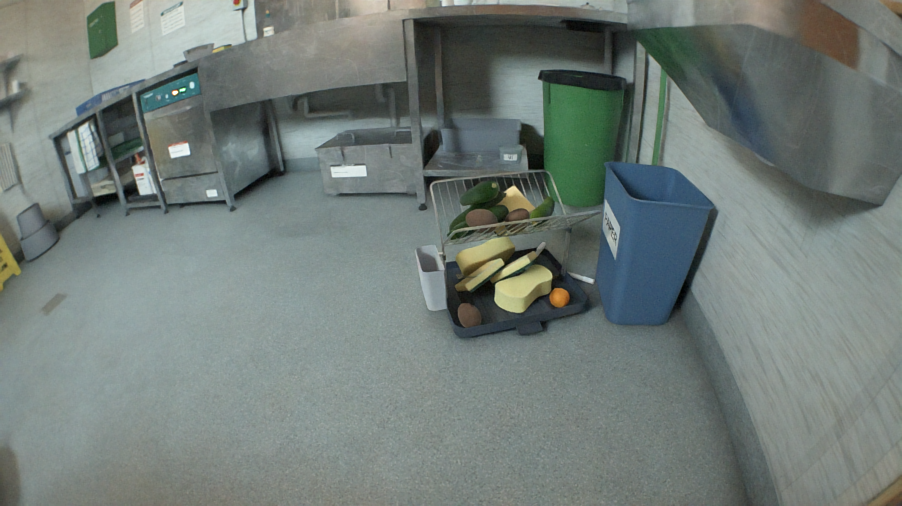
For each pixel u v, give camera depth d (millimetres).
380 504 604
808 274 457
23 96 1315
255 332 1033
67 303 1129
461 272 1233
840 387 331
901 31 115
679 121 1028
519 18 1355
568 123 1510
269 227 1664
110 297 1181
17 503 290
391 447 721
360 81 1416
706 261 883
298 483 629
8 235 1418
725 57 288
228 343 986
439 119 2035
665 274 890
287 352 965
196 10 1784
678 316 1018
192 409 761
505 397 830
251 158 2083
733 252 740
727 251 770
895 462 165
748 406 593
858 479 226
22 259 1593
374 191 1888
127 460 580
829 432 328
